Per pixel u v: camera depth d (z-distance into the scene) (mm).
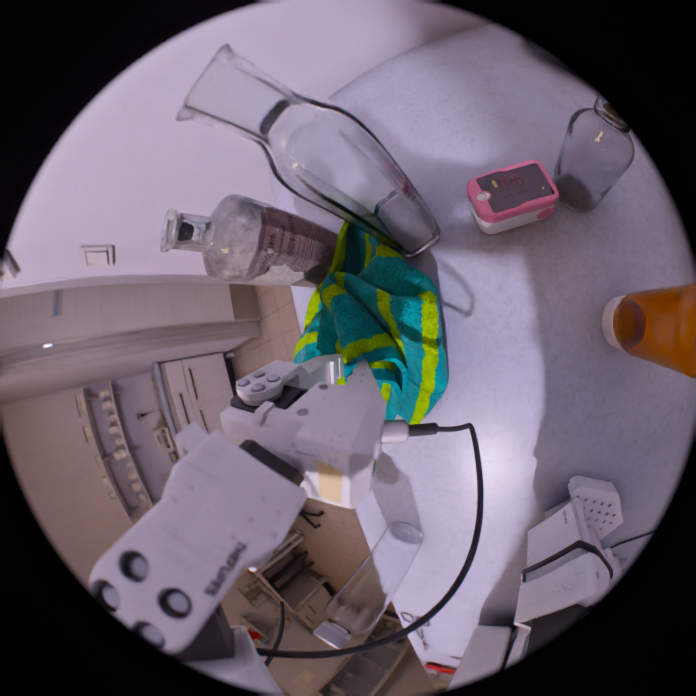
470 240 132
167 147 153
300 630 1416
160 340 1114
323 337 172
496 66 58
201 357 1821
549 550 59
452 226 137
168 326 1138
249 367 2020
